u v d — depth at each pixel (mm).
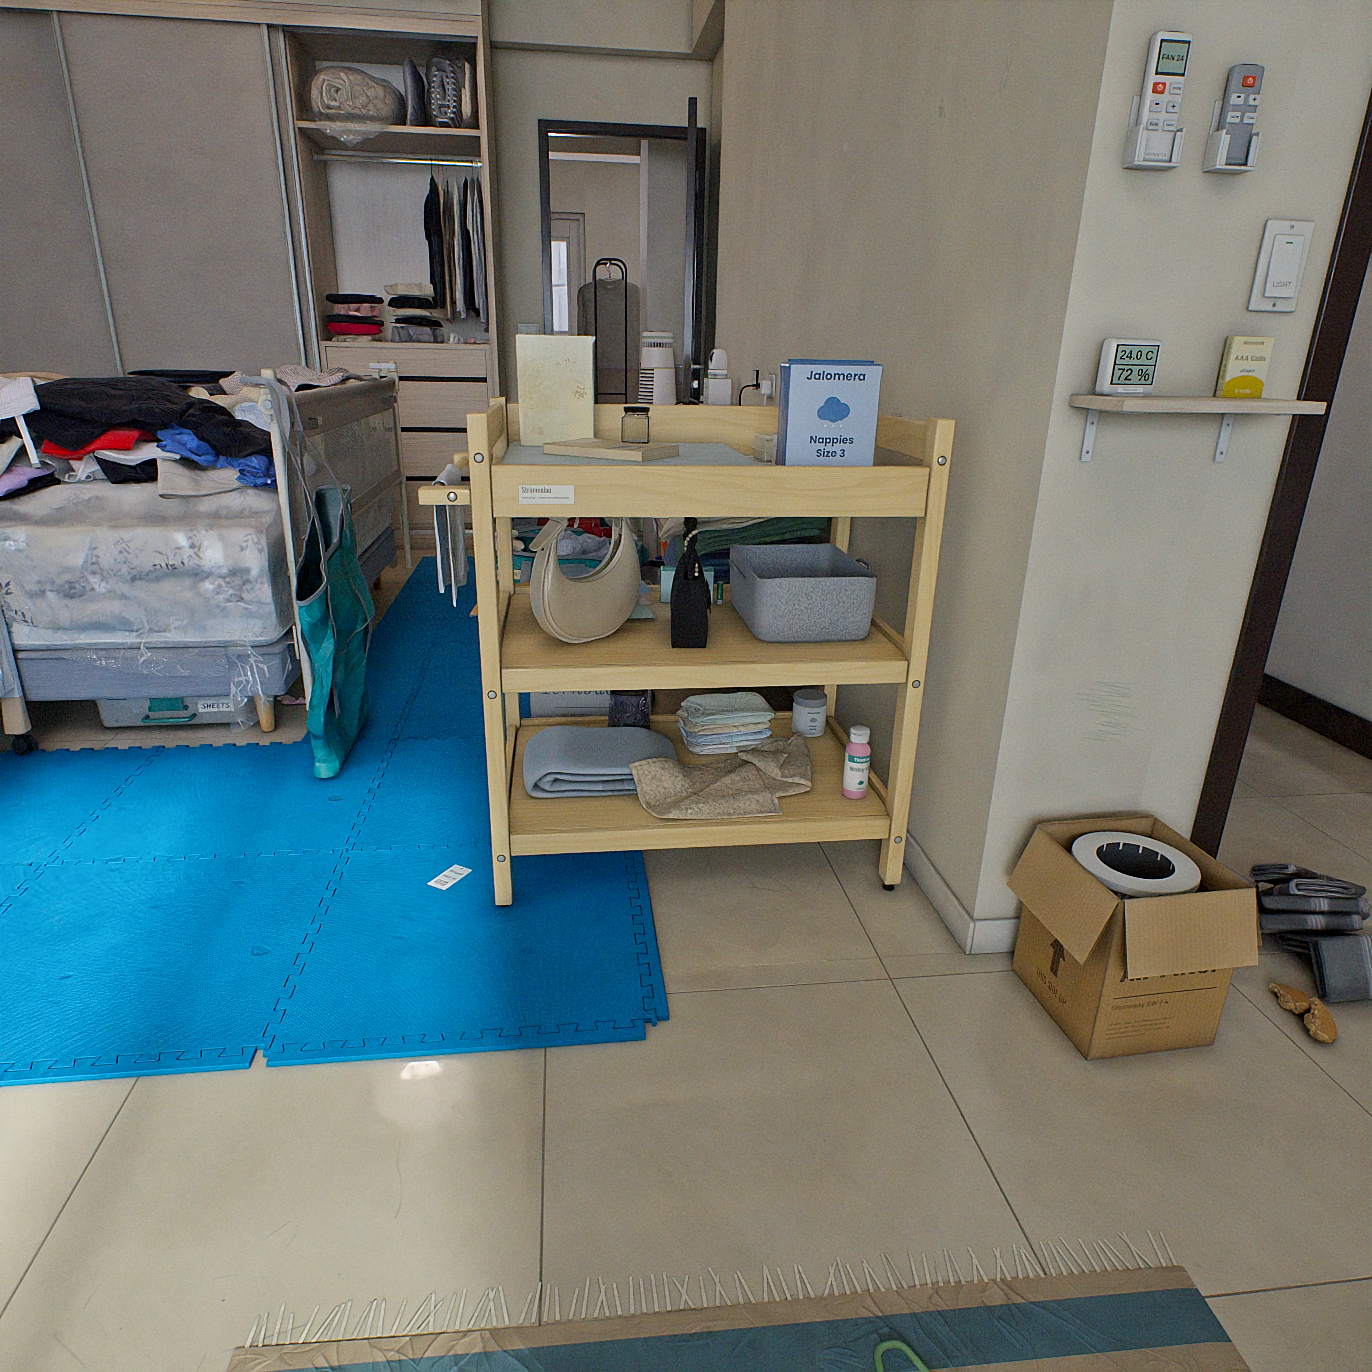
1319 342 1354
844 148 2282
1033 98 1380
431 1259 1095
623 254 7871
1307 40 1221
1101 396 1299
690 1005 1531
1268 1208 1184
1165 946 1335
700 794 1843
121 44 4036
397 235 4961
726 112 3833
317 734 2233
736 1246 1119
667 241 6019
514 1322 1026
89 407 2372
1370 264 2511
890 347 2002
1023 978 1598
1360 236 1308
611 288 6771
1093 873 1425
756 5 3223
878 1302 1053
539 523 3990
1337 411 2630
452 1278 1074
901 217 1919
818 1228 1144
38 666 2361
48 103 4127
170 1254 1095
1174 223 1281
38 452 2359
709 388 3649
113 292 4361
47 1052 1387
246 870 1877
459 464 1842
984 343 1559
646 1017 1486
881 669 1690
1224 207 1282
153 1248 1102
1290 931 1693
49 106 4132
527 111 4855
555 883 1854
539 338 1784
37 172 4211
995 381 1523
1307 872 1770
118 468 2368
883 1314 1039
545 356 1796
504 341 5232
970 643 1642
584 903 1789
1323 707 2692
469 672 3049
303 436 2532
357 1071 1377
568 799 1855
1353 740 2592
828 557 2050
